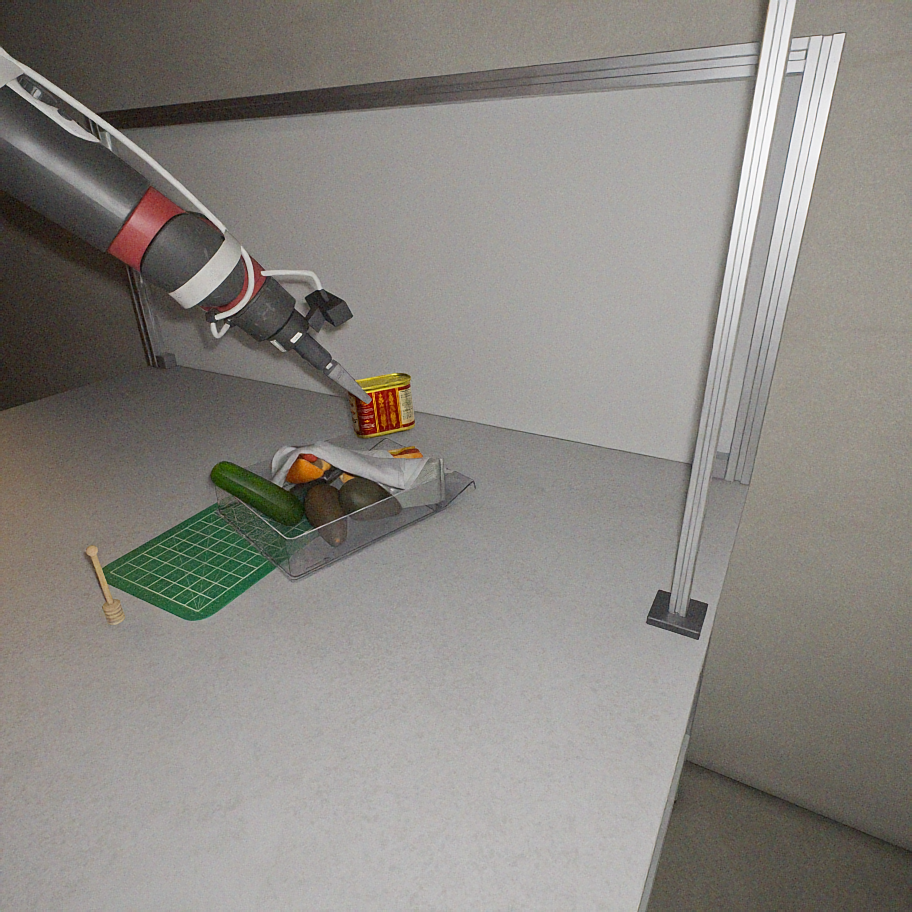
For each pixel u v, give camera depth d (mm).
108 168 566
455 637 710
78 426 1338
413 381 1340
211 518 963
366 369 1394
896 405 974
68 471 1135
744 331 968
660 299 1012
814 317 983
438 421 1311
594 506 971
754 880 1235
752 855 1280
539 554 856
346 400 1445
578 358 1126
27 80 530
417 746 578
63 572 846
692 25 913
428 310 1248
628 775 545
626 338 1067
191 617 750
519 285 1127
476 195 1101
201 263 633
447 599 772
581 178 1000
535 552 861
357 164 1197
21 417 1398
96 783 551
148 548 891
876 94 841
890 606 1101
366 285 1301
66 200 556
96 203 564
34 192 547
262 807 526
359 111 1139
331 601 775
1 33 1684
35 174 537
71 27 1544
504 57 1062
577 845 490
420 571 827
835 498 1075
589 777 544
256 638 717
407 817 515
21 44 1661
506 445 1190
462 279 1181
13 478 1115
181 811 525
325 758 568
